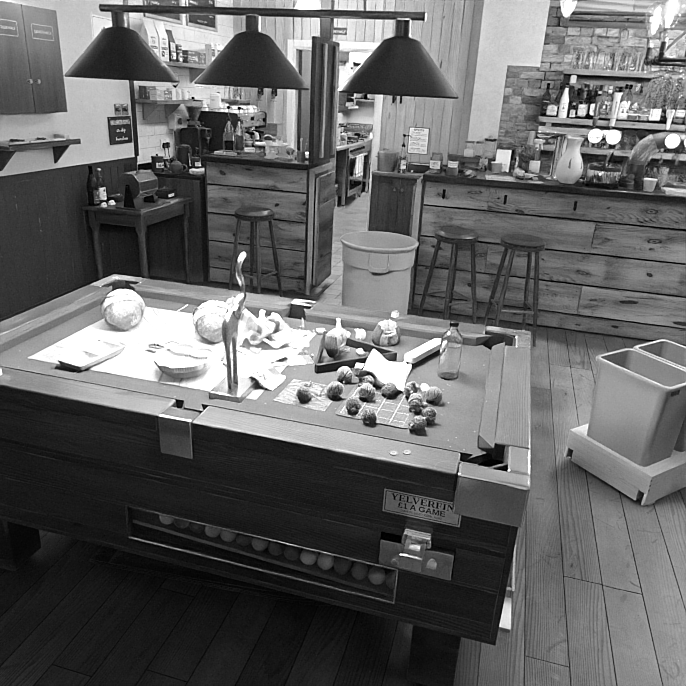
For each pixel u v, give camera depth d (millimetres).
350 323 2485
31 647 1946
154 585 2209
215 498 1755
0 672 1860
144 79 1830
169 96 5278
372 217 6493
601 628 2132
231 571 1841
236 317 1832
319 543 1711
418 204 4826
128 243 5342
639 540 2572
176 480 1772
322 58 4736
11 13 3688
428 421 1791
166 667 1904
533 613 2178
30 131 4100
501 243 4390
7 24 3672
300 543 1730
